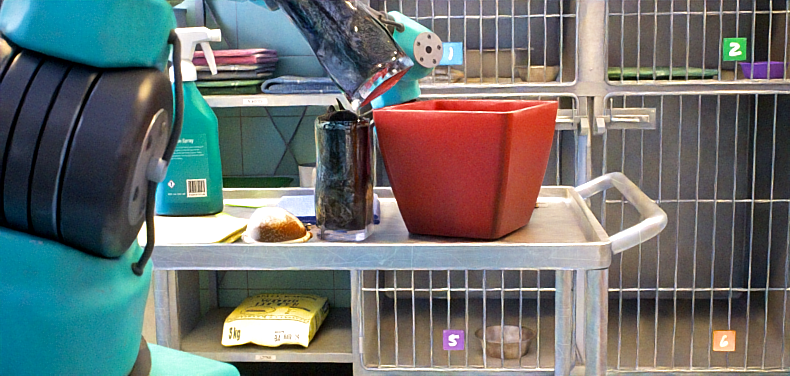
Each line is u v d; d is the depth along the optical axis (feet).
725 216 10.705
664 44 10.461
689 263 10.818
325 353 9.633
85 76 1.995
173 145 2.139
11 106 1.934
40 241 2.036
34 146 1.930
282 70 10.899
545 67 8.294
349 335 10.185
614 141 10.665
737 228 10.716
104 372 2.182
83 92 1.970
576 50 8.246
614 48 10.507
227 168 11.124
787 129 9.290
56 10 1.983
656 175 10.690
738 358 8.899
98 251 2.067
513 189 4.120
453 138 4.036
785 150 9.354
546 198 5.108
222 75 9.564
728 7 10.349
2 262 2.024
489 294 11.044
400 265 3.820
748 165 10.585
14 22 2.014
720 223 10.721
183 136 4.765
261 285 11.316
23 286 2.028
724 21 10.375
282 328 9.793
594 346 3.829
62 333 2.058
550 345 9.384
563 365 5.195
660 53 10.479
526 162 4.190
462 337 8.715
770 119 9.811
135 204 2.101
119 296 2.135
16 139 1.929
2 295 2.012
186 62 4.766
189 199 4.810
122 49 2.029
